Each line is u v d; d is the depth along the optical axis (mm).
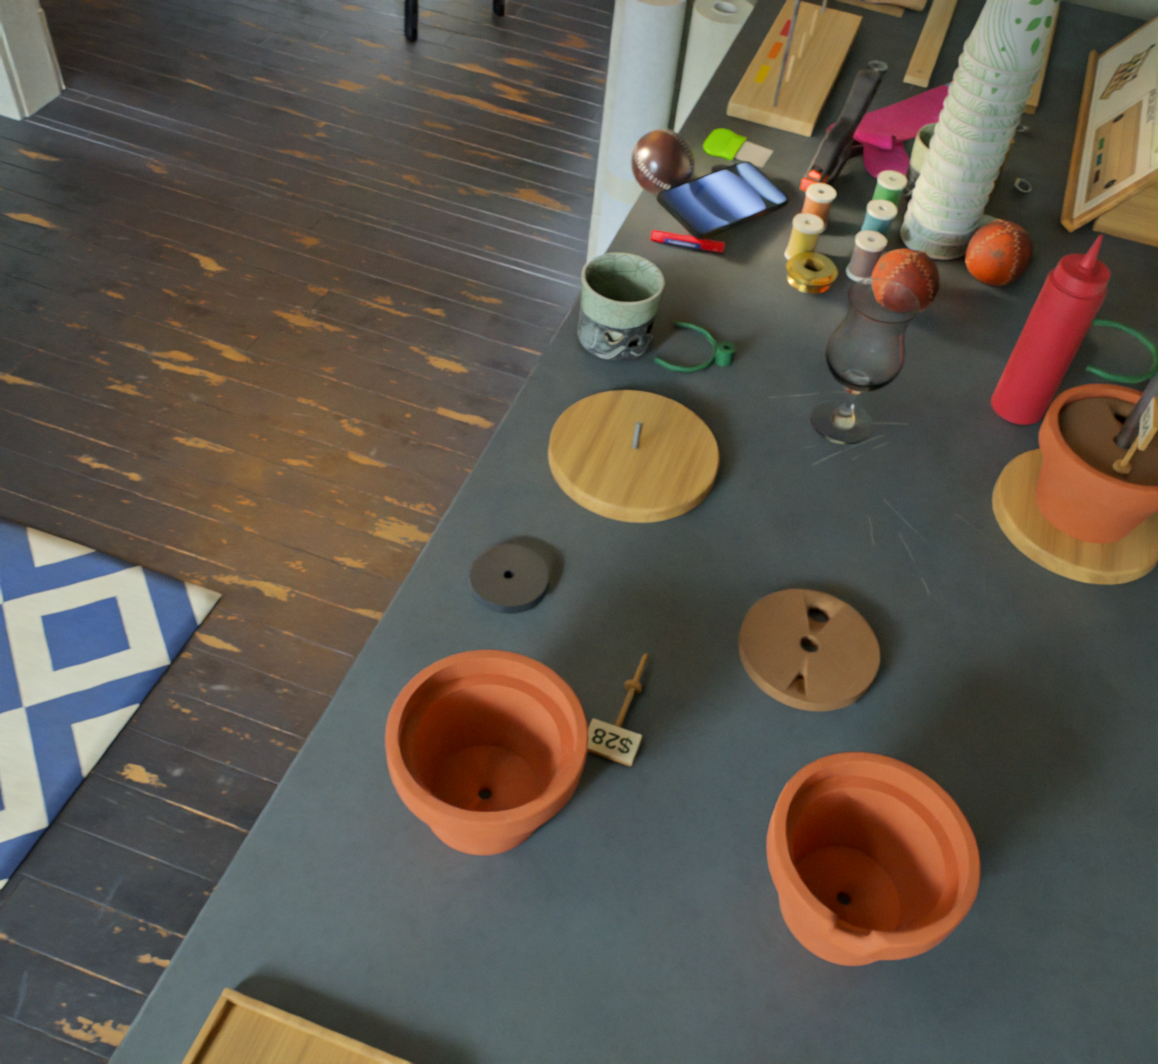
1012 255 1289
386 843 836
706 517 1068
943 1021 793
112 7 3240
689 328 1240
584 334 1182
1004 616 1026
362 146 2928
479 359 2459
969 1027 792
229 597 2006
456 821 755
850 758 811
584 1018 771
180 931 1635
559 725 829
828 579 1034
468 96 3128
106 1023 1550
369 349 2446
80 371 2323
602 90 3215
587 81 3238
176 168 2791
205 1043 735
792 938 819
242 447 2233
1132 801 918
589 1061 754
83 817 1728
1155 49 1570
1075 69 1698
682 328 1239
